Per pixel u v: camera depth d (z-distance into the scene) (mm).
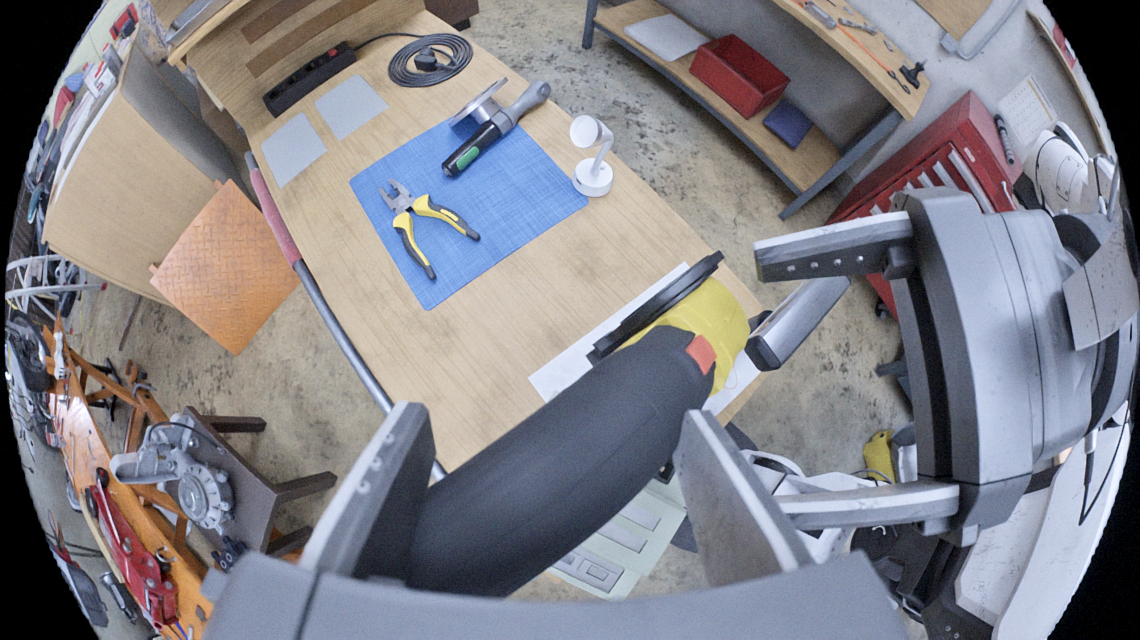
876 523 76
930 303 88
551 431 92
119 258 681
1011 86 504
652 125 1639
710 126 1677
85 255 500
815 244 111
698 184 1579
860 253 108
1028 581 78
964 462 64
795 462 1327
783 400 1383
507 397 490
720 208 1560
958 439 69
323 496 1150
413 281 513
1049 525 90
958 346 71
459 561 74
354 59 605
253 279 1180
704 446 88
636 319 170
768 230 1560
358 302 501
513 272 530
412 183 549
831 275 125
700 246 565
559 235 549
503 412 485
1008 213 64
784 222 1581
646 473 94
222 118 1056
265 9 386
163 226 829
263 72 499
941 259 76
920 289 103
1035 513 122
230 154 1446
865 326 1501
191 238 941
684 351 118
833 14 849
